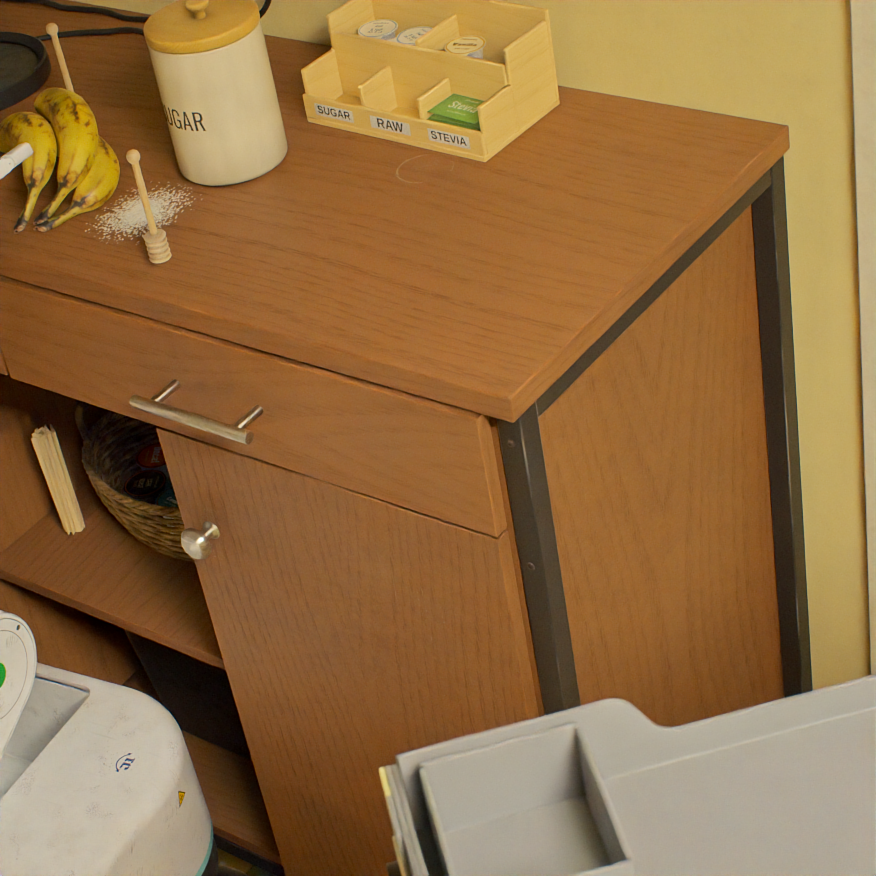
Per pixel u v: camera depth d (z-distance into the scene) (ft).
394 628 6.007
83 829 6.522
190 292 5.784
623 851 3.276
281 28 7.130
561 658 5.730
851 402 6.535
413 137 6.273
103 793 6.642
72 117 6.271
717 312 6.184
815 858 3.441
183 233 6.074
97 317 6.004
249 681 6.711
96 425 7.616
